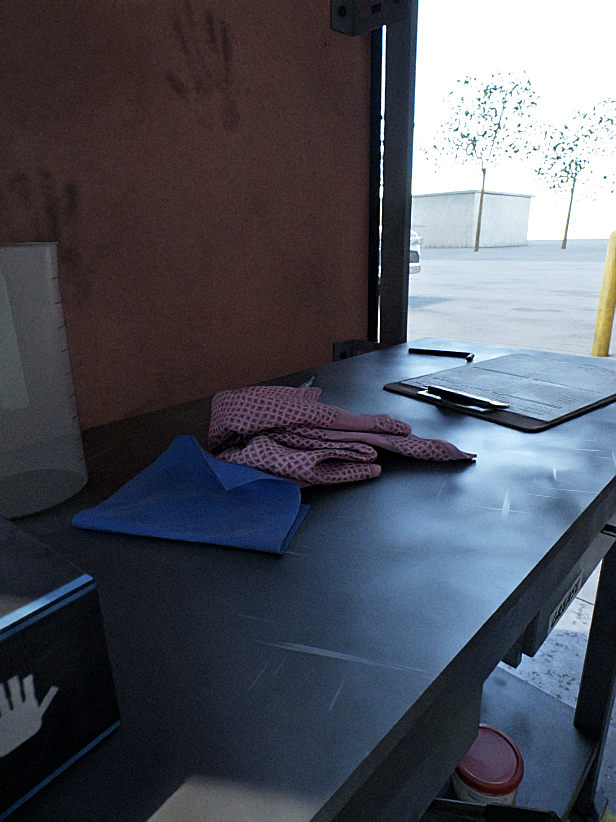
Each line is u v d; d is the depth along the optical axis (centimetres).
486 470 45.9
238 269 87.1
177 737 21.8
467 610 28.8
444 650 26.1
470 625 27.7
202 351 85.2
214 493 42.2
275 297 94.4
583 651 140.1
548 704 101.5
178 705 23.3
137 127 70.3
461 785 82.7
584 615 153.3
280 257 93.3
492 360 83.8
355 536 36.2
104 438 55.6
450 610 28.8
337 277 105.4
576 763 90.1
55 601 19.0
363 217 107.5
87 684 20.6
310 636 27.2
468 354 88.2
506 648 30.3
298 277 97.5
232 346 89.5
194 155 77.2
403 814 30.8
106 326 72.7
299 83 88.6
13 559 21.5
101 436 56.2
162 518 38.7
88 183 67.2
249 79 81.4
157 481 45.0
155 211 74.5
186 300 81.1
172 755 21.1
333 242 102.5
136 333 76.2
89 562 34.0
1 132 59.3
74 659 20.0
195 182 78.2
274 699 23.5
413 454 47.1
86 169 66.7
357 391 70.4
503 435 53.8
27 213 62.8
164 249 76.7
